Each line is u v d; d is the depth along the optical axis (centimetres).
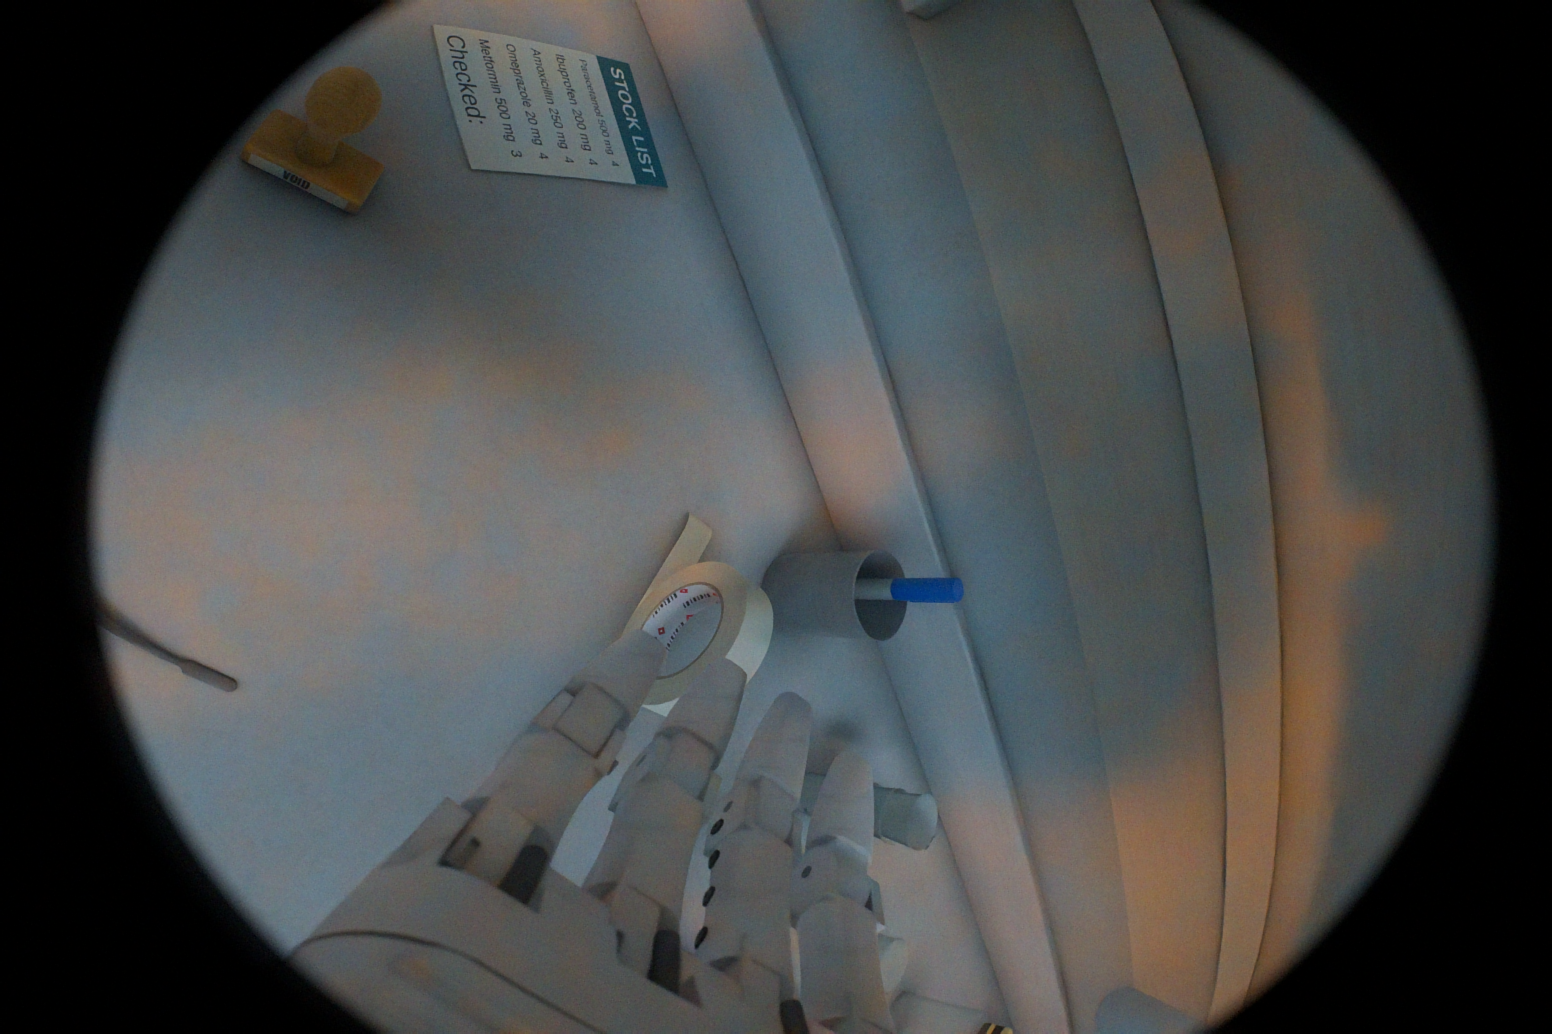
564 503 33.9
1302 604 35.9
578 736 9.5
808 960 9.1
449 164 29.7
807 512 50.6
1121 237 33.0
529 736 8.7
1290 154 26.2
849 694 53.0
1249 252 29.7
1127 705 46.7
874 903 10.7
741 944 7.7
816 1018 7.8
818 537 51.5
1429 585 30.8
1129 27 26.5
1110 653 45.5
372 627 25.9
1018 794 57.9
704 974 6.6
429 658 27.7
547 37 34.4
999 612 49.6
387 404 27.1
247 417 22.7
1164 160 29.0
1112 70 28.1
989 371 41.1
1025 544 45.5
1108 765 50.3
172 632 19.9
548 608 32.7
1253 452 33.1
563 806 7.8
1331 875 41.8
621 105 38.6
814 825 12.3
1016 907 63.7
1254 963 48.7
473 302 30.6
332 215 25.3
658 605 35.7
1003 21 30.5
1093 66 29.4
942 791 61.3
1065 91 30.8
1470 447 26.6
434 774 27.2
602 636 35.0
